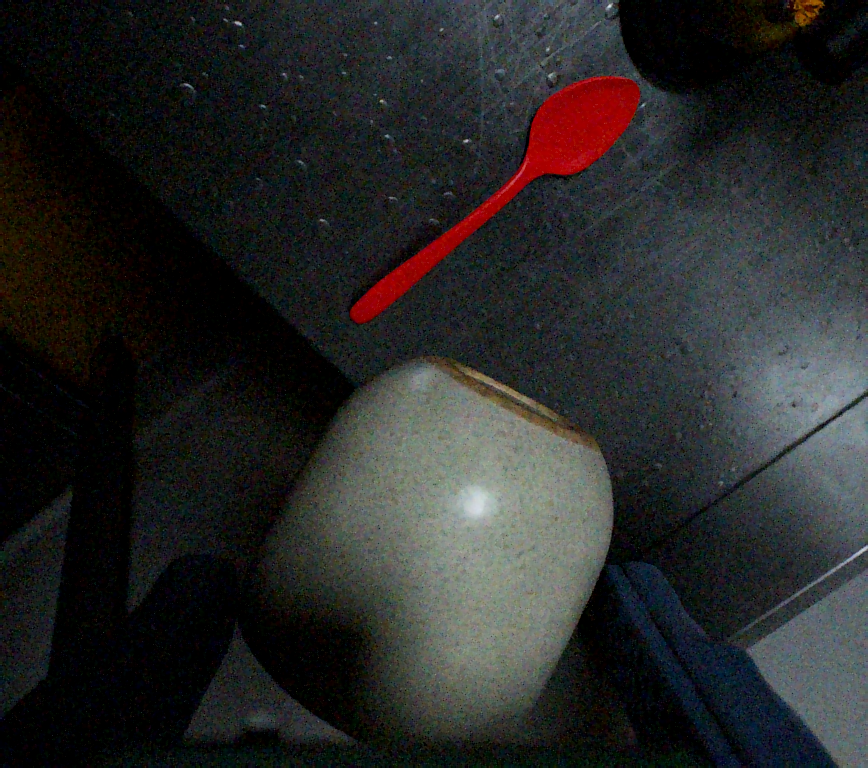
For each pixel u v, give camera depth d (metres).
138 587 0.955
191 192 0.305
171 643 0.115
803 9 0.272
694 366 0.431
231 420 1.066
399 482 0.125
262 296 0.338
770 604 0.443
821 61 0.248
